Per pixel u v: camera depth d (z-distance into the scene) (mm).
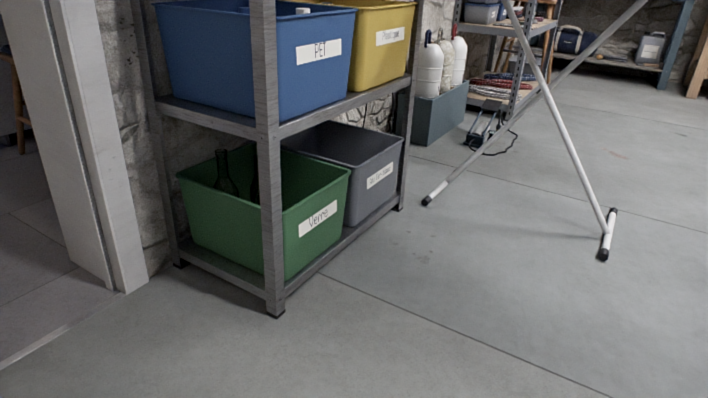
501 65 3956
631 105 3225
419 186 1888
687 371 1052
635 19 4017
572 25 4298
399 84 1403
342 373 1014
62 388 943
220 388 964
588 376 1031
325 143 1734
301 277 1214
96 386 952
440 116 2347
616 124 2794
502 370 1039
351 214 1409
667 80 3672
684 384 1018
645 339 1143
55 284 1238
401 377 1010
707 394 994
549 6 3268
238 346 1071
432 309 1216
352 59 1201
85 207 1153
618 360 1077
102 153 1046
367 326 1149
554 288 1316
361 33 1159
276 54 887
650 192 1930
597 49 4261
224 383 976
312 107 1066
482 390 987
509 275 1364
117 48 1021
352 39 1176
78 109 993
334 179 1330
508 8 1463
